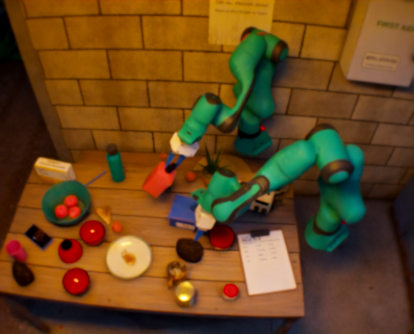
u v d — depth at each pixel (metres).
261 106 1.736
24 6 1.679
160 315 2.192
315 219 1.610
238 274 1.595
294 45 1.793
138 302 1.508
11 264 1.522
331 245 1.671
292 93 2.031
